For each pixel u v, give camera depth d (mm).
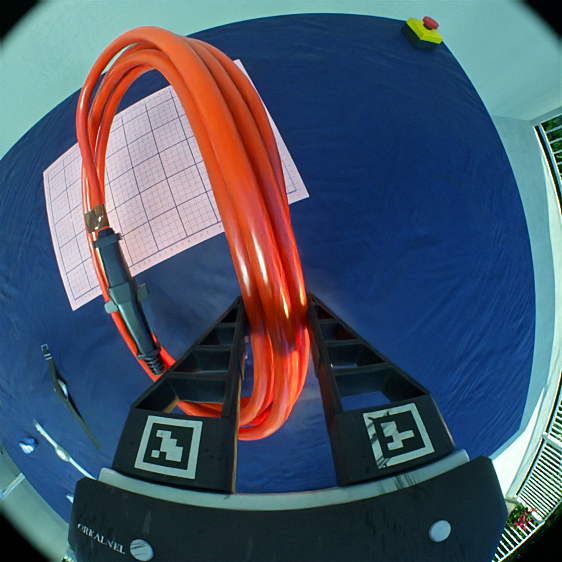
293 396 117
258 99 99
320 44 317
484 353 380
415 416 58
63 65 236
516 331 386
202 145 89
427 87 336
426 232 352
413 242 351
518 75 535
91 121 147
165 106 308
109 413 336
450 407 382
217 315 339
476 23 302
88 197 199
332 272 345
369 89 330
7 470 952
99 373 331
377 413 61
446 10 291
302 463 366
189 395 80
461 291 364
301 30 312
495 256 367
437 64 333
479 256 363
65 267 313
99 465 341
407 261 352
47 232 307
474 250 362
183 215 324
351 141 335
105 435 338
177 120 312
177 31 327
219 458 50
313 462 367
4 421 311
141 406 63
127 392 336
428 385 372
